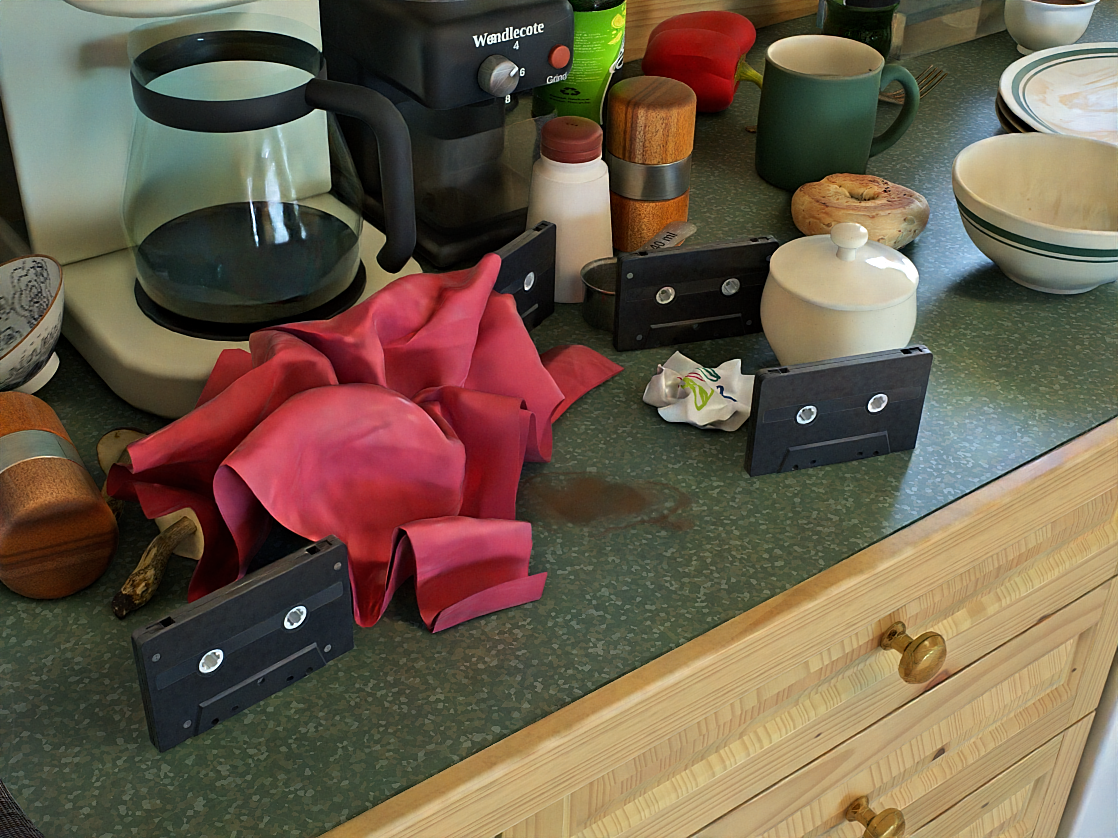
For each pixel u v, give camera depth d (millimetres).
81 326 848
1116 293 980
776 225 1049
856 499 789
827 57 1105
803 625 725
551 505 777
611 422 843
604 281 947
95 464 798
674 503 782
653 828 814
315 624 660
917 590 780
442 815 617
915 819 1032
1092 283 946
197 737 639
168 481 748
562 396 810
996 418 855
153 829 598
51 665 673
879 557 749
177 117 773
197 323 838
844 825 984
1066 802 1218
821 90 1038
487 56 917
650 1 1277
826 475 806
